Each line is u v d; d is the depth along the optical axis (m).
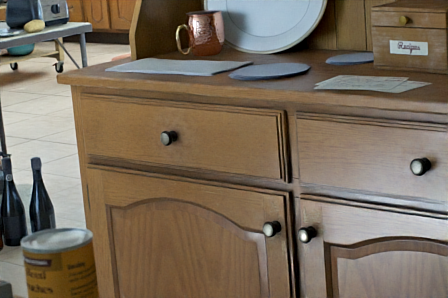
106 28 9.146
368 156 2.141
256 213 2.352
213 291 2.486
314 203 2.248
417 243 2.121
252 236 2.381
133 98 2.521
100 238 2.682
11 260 4.012
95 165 2.649
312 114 2.214
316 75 2.355
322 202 2.235
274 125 2.269
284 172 2.288
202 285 2.503
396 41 2.320
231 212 2.396
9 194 4.132
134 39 2.736
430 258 2.105
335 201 2.224
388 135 2.102
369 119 2.132
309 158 2.232
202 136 2.401
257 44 2.718
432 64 2.272
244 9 2.761
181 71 2.509
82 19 9.309
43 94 7.231
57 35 4.180
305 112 2.226
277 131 2.269
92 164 2.656
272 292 2.372
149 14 2.765
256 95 2.275
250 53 2.713
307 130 2.219
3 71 8.303
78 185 4.951
